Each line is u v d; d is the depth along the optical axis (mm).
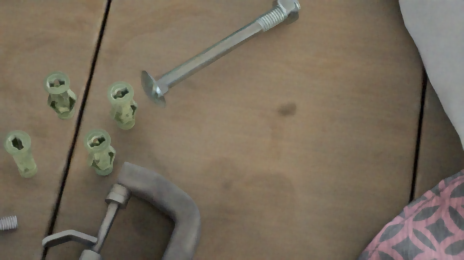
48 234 495
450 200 484
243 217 496
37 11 540
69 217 496
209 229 494
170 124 515
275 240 491
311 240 491
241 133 513
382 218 495
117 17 539
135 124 515
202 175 504
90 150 474
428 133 513
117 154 509
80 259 475
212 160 507
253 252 489
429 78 515
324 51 530
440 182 487
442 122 515
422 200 485
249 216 496
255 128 514
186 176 504
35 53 530
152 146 510
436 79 510
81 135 513
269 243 491
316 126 514
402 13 530
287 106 518
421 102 534
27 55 530
